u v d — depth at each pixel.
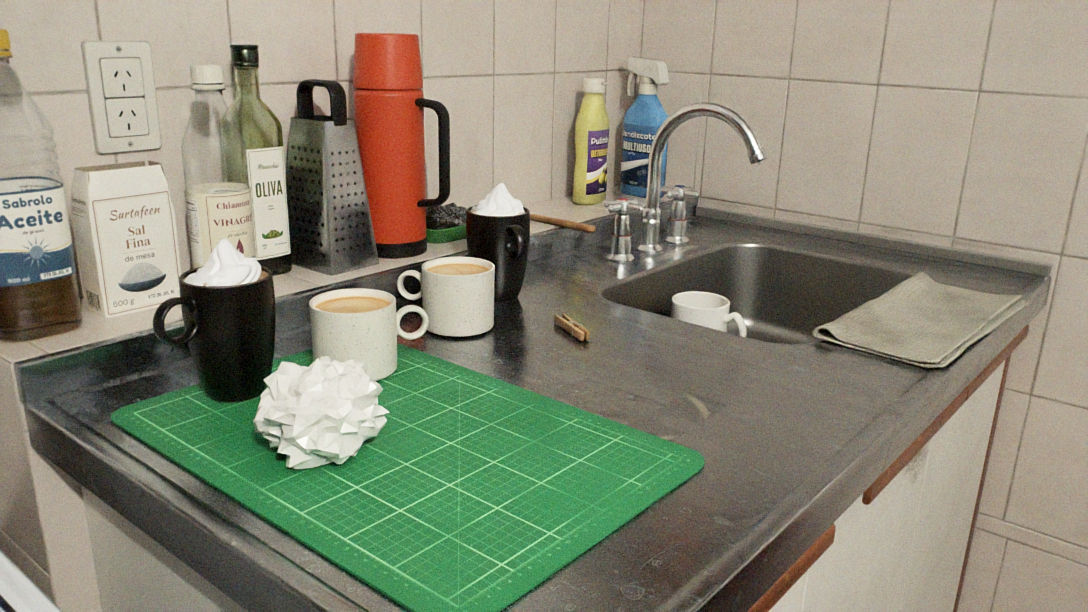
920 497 1.096
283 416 0.663
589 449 0.732
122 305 0.911
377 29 1.194
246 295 0.764
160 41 0.971
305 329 1.004
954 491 1.254
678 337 1.011
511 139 1.454
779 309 1.462
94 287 0.899
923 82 1.354
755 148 1.243
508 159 1.459
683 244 1.444
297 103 1.077
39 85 0.886
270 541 0.597
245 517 0.625
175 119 1.004
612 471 0.697
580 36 1.532
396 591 0.544
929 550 1.210
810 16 1.443
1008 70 1.276
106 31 0.924
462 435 0.751
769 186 1.560
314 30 1.119
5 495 0.889
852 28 1.404
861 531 0.912
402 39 1.078
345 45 1.160
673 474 0.695
